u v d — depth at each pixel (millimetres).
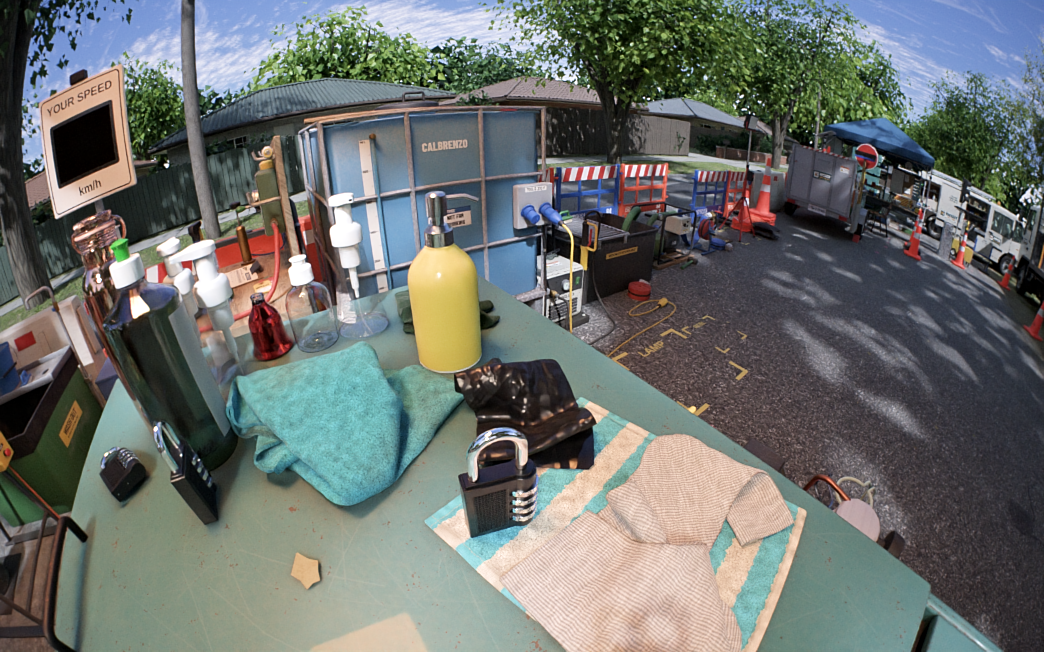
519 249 1872
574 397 388
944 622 97
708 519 257
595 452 339
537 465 328
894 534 372
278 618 198
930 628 106
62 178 993
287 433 308
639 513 243
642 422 374
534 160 1707
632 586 206
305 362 371
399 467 327
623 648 173
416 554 259
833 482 515
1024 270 2913
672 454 318
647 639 178
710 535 245
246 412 350
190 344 282
